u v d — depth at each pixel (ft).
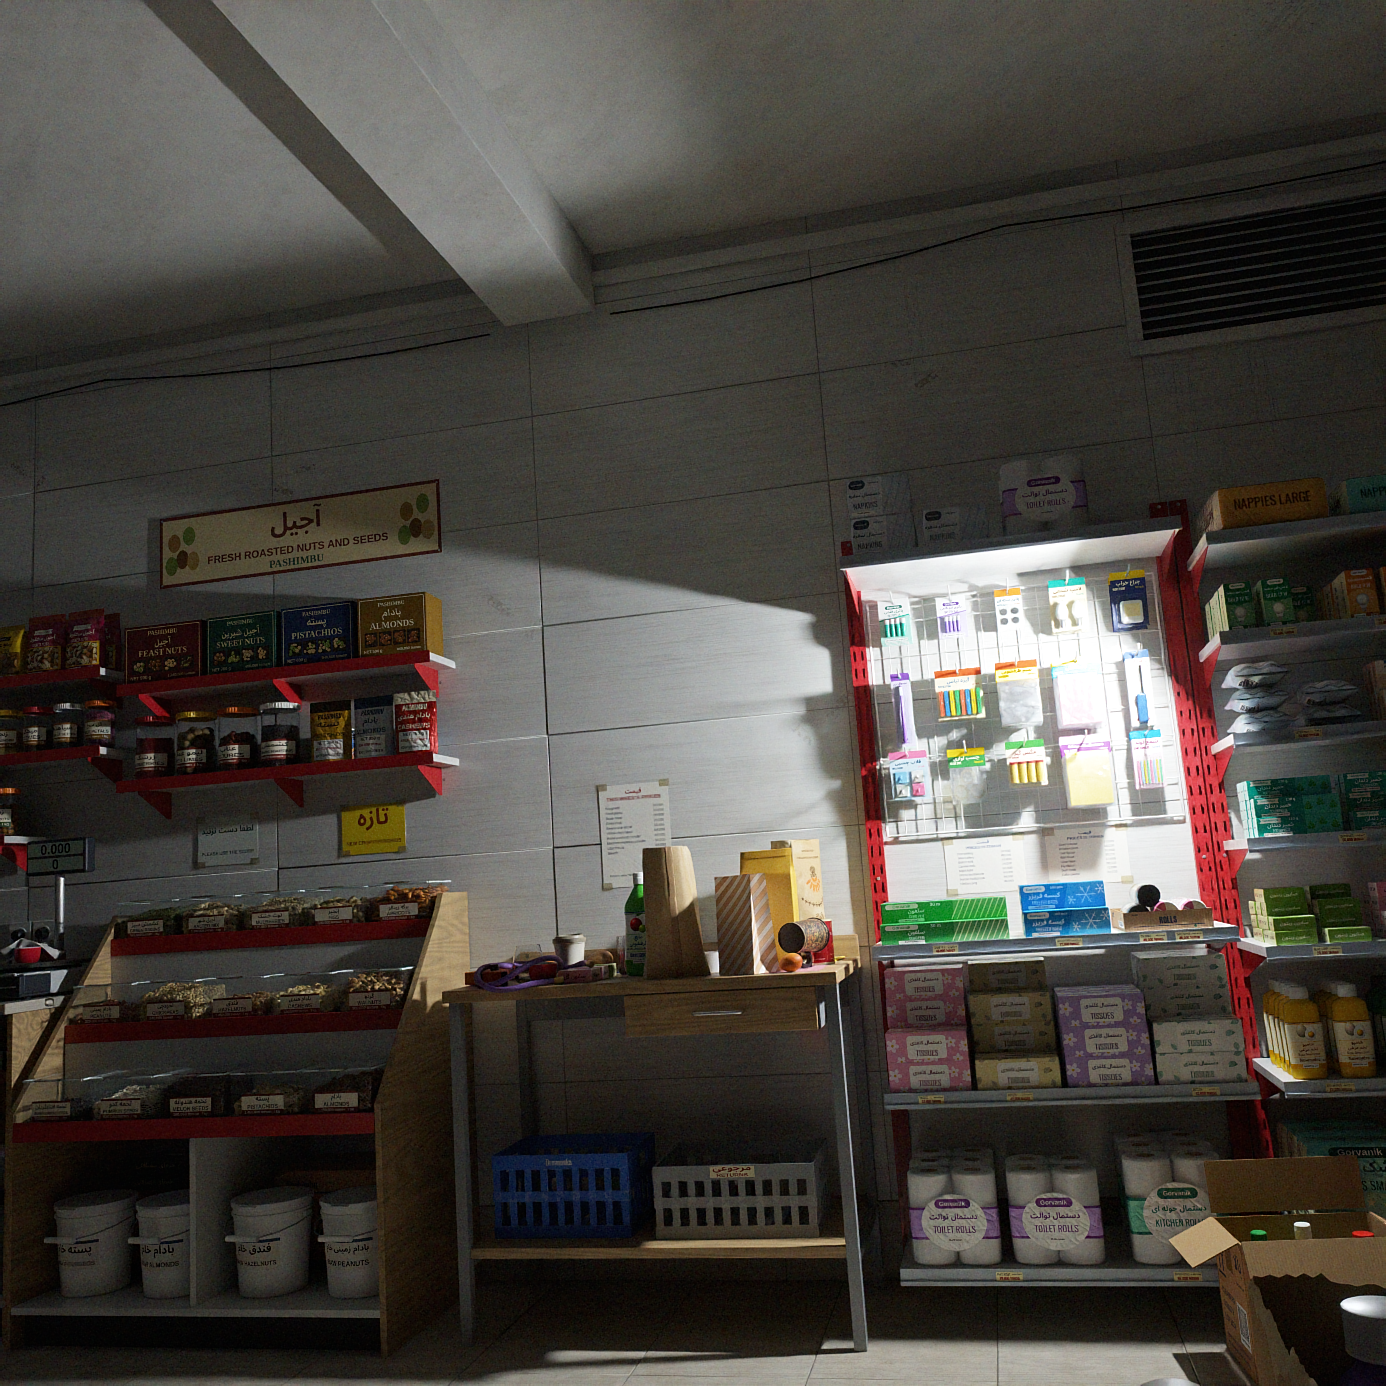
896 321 12.458
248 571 13.697
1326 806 9.966
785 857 10.976
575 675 12.705
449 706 12.971
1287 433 11.481
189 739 12.996
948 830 11.672
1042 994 10.453
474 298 13.462
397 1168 10.651
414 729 12.434
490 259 11.997
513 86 10.473
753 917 10.309
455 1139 10.566
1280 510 10.340
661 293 13.071
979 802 11.643
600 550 12.830
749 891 10.303
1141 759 11.147
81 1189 11.957
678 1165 11.200
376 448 13.572
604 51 10.115
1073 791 11.138
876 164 11.980
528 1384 9.422
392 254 13.030
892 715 11.934
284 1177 11.715
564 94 10.622
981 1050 10.501
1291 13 10.215
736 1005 10.155
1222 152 11.965
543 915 12.439
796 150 11.663
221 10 8.476
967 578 11.952
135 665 13.221
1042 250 12.226
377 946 12.047
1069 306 12.090
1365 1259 8.490
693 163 11.760
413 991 11.295
